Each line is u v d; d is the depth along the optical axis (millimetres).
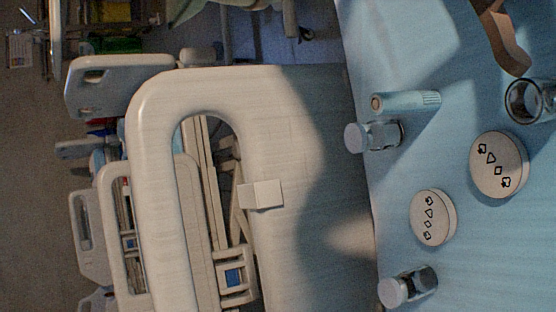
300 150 510
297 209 502
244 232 1789
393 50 412
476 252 351
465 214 358
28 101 4548
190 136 1535
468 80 336
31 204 4482
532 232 299
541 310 294
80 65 1375
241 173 1784
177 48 3411
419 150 401
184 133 1528
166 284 435
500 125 315
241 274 1575
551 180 280
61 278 4543
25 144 4504
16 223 4392
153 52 4205
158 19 3668
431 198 379
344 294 519
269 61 2041
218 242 1577
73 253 4628
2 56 4445
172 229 442
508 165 302
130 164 446
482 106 328
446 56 353
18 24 4539
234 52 2396
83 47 4531
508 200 316
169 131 452
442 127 370
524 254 308
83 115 2176
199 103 468
